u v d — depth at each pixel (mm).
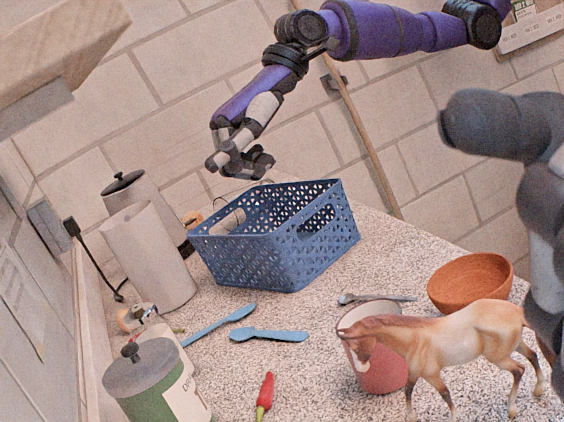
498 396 617
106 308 1493
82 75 499
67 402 818
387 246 1039
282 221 1297
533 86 1795
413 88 1769
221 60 1683
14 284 868
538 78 1785
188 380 809
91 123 1708
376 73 1740
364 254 1058
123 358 842
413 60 1733
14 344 729
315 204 1047
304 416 778
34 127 1690
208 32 1648
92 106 1690
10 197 1161
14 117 299
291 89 1108
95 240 1832
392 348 594
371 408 722
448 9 1159
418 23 1102
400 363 705
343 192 1077
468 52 1735
